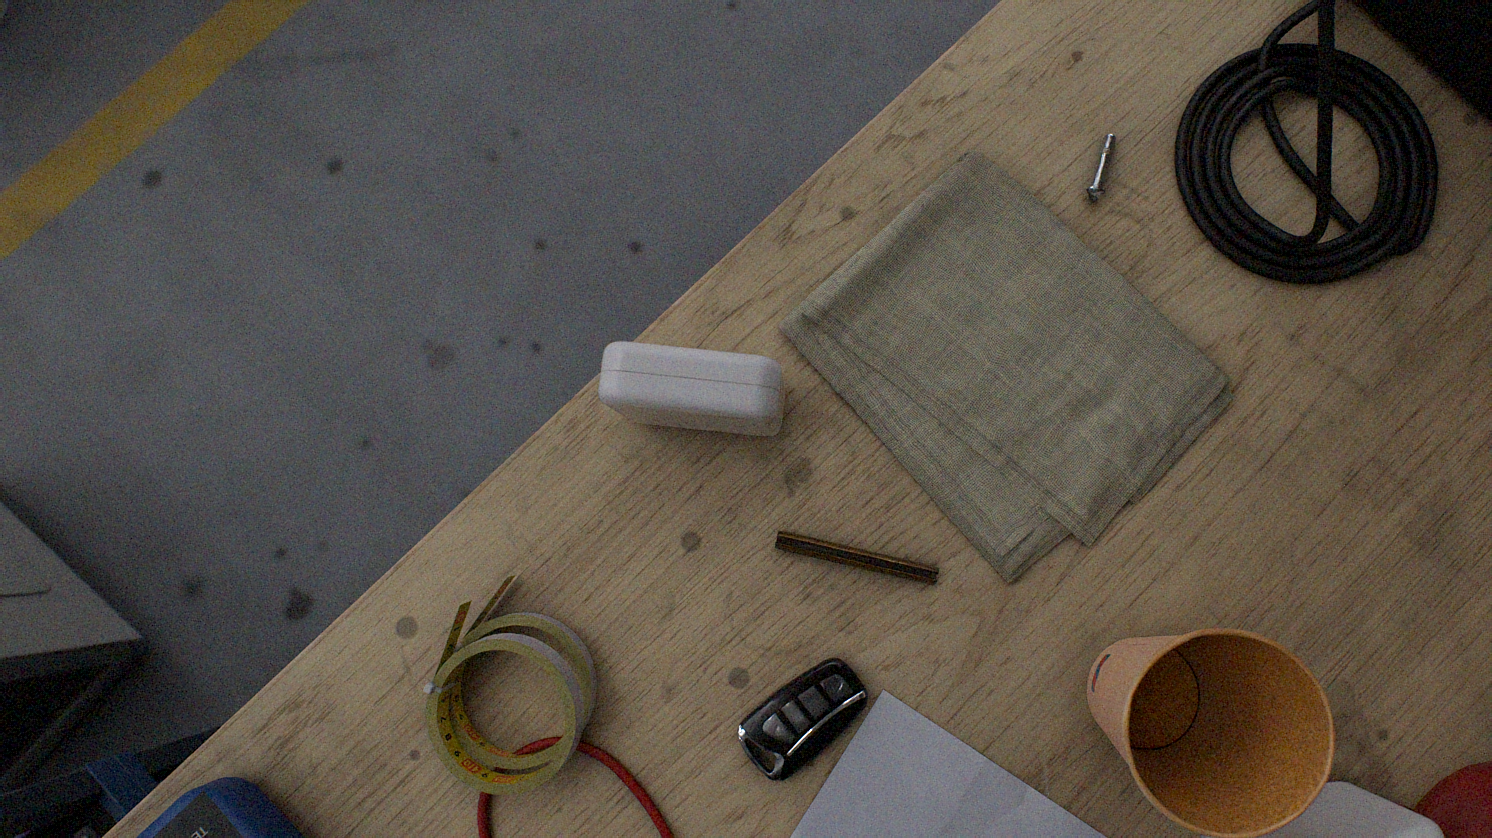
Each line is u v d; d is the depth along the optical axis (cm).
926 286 53.7
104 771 85.8
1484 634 51.9
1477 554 52.5
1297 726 42.6
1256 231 54.3
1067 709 51.5
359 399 145.2
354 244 148.4
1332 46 44.2
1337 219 54.7
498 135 150.6
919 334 53.5
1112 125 55.9
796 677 51.3
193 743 98.2
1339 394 53.7
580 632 52.2
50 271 148.1
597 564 52.7
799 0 153.4
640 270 147.6
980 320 53.4
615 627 52.2
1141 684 50.9
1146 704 50.8
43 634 121.3
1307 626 52.0
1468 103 55.9
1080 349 53.2
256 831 47.9
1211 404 53.1
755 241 55.0
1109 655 49.6
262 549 142.2
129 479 143.7
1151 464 52.7
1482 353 54.0
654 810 50.4
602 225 148.6
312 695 51.8
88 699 135.6
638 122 150.8
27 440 144.6
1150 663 40.8
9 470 144.0
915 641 52.0
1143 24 56.7
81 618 129.5
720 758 51.3
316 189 149.6
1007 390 52.9
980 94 56.1
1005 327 53.3
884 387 53.3
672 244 148.1
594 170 149.8
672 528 52.9
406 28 153.1
